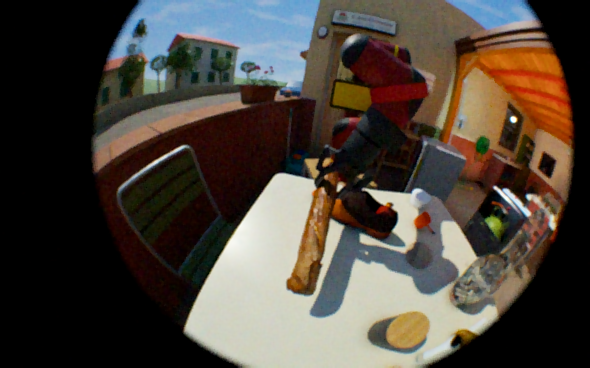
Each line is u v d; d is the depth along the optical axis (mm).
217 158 773
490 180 2103
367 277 252
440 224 426
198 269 269
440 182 1131
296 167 2053
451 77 1864
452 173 1056
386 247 343
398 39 1801
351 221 400
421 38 1725
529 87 782
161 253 212
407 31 1722
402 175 2352
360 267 280
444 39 1638
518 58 583
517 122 1948
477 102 1903
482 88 1781
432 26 1594
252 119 1126
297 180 590
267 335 78
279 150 1898
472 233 688
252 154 1232
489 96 1792
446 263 258
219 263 195
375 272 266
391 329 79
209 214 690
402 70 232
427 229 407
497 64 1182
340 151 319
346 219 404
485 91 1783
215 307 88
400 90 241
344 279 245
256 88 1126
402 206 527
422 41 1741
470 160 2310
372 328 112
